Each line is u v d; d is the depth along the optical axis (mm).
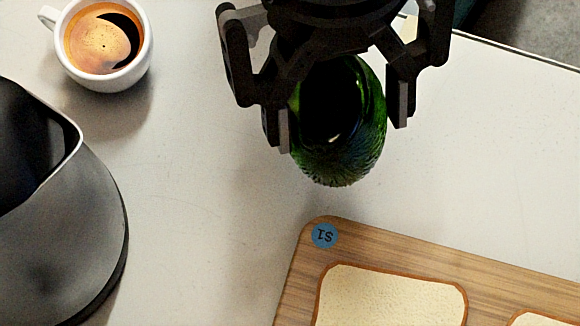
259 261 990
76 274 910
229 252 993
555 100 1017
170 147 1015
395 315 946
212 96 1025
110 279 968
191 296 985
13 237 832
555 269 983
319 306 949
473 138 1011
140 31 993
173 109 1023
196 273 989
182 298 985
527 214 994
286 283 968
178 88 1028
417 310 946
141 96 1027
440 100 1019
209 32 1039
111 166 1013
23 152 800
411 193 1001
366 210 998
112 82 976
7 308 895
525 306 958
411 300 948
